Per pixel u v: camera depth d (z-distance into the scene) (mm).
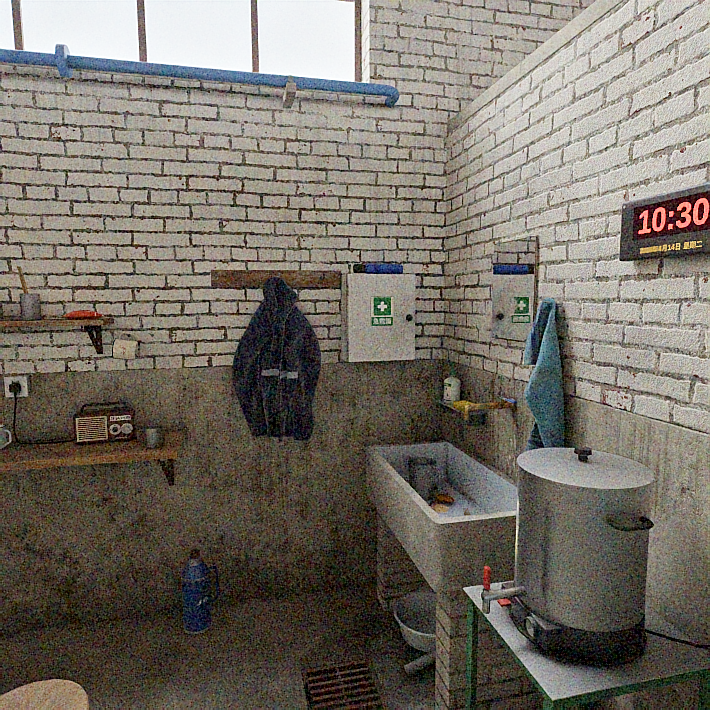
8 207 2162
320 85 2242
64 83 2159
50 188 2190
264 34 2479
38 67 2127
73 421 2170
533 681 1139
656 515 1349
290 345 2364
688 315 1239
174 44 2394
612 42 1453
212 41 2430
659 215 1264
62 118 2172
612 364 1492
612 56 1454
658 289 1323
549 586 1180
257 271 2402
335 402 2582
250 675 2069
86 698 1418
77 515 2358
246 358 2346
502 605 1294
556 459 1255
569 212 1659
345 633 2325
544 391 1684
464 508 2214
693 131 1210
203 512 2490
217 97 2302
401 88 2488
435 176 2576
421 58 2495
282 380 2377
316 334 2526
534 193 1845
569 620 1158
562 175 1688
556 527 1155
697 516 1228
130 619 2435
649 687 1122
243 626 2379
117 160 2238
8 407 2243
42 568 2348
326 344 2543
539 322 1710
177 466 2437
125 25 2339
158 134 2264
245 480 2520
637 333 1396
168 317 2358
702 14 1178
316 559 2652
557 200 1717
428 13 2478
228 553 2541
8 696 1424
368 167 2494
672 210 1226
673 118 1263
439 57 2514
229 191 2358
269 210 2409
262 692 1979
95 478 2358
